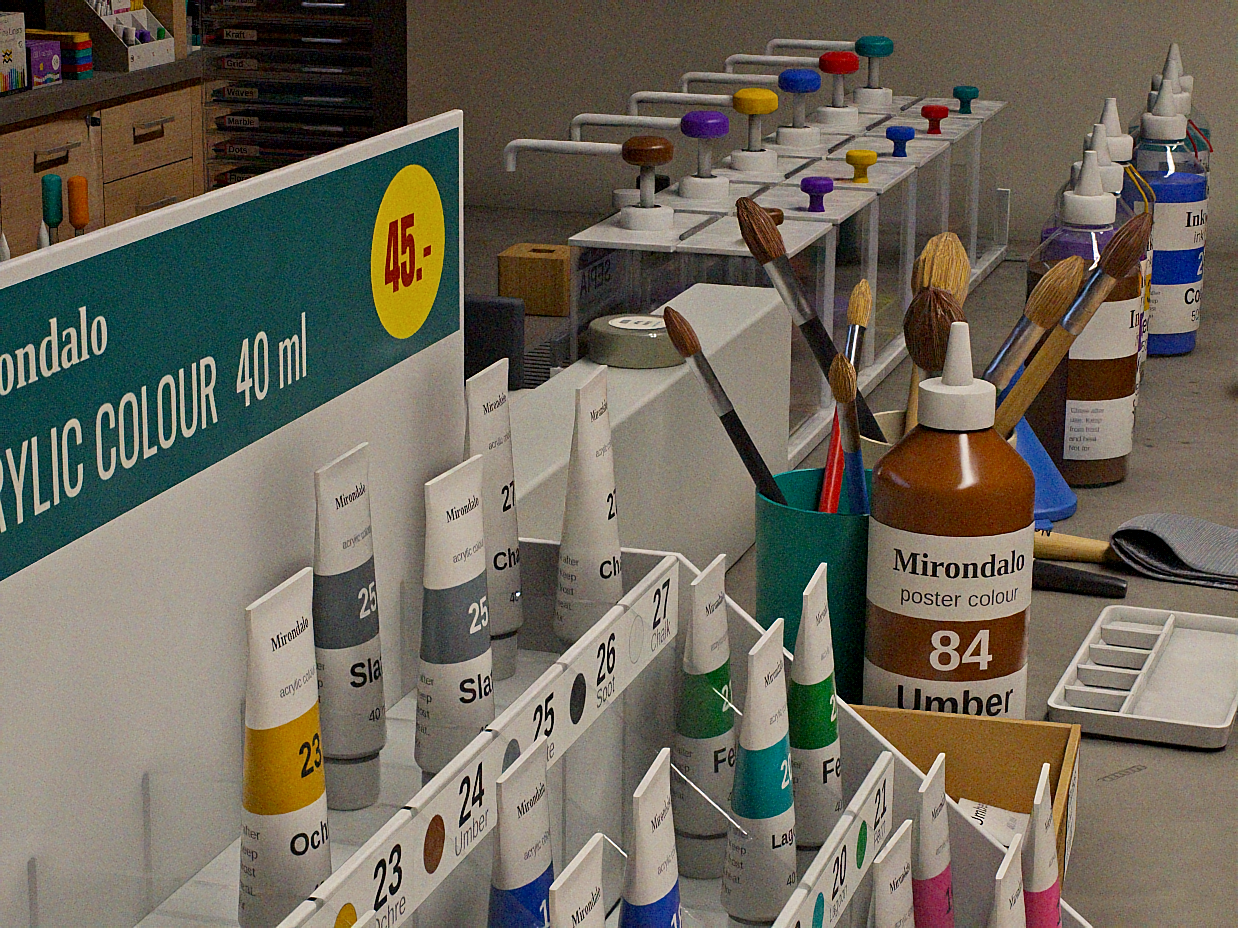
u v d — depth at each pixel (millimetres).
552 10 2639
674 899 739
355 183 846
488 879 783
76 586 696
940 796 911
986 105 2383
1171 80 2178
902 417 1421
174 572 749
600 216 2654
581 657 849
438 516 782
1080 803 1192
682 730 916
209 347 757
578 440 900
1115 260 1340
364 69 4418
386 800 833
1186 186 2034
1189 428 1852
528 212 2672
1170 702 1311
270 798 680
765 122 2602
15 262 653
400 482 905
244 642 797
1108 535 1598
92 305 690
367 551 815
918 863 898
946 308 1287
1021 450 1631
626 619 893
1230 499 1678
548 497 1201
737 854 853
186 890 766
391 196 875
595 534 912
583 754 861
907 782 942
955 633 1169
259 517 800
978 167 2320
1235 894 1099
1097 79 2498
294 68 4454
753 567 1528
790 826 857
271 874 686
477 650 801
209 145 7075
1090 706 1299
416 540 924
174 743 758
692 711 911
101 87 6448
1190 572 1510
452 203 928
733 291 1597
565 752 843
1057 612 1455
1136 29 2477
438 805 737
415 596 928
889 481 1171
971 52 2527
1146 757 1247
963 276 1420
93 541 703
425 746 805
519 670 951
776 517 1245
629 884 726
